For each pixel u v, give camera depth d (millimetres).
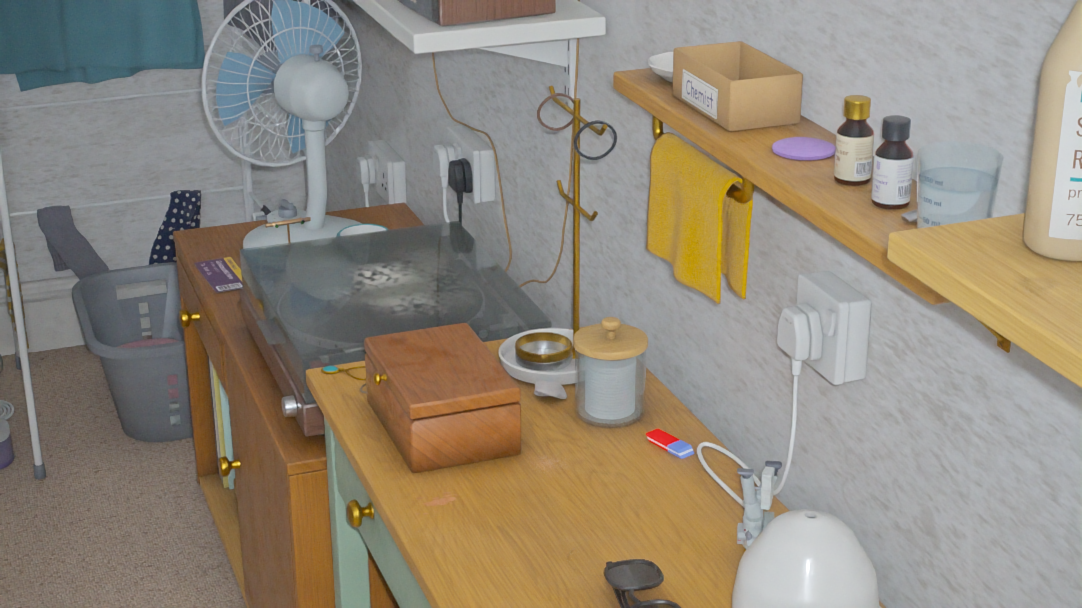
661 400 2008
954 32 1444
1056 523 1405
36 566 3151
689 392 2086
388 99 3251
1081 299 1026
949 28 1450
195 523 3290
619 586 1593
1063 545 1401
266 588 2541
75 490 3410
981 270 1069
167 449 3567
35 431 3414
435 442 1843
